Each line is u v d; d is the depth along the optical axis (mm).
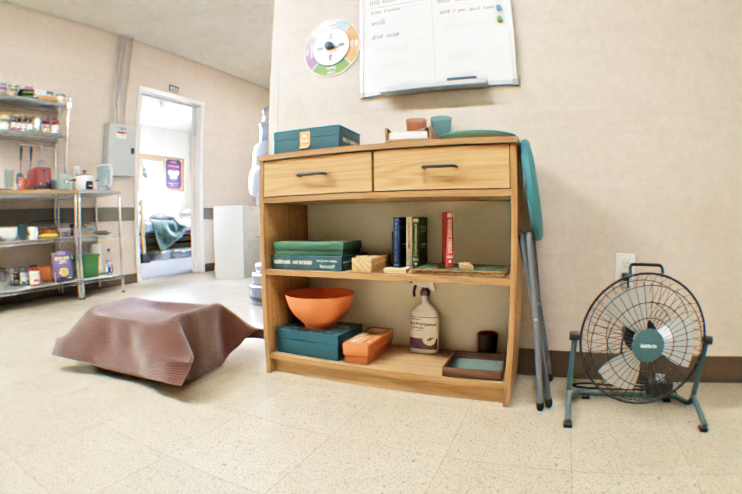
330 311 1498
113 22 3198
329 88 1693
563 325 1430
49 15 2712
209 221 5058
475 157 1193
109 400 1206
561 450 940
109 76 3491
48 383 1276
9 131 2480
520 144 1190
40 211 2981
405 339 1658
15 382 1235
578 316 1406
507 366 1214
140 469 842
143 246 6370
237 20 3627
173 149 8059
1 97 2307
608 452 897
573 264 1398
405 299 1641
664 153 1224
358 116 1656
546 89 1364
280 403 1286
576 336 1126
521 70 1390
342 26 1634
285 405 1272
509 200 1415
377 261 1433
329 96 1697
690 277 1229
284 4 1739
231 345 1663
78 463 817
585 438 983
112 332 1404
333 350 1475
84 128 3326
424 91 1517
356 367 1415
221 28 3762
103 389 1290
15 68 2541
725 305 1178
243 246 4302
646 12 1168
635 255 1306
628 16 1199
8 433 875
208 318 1545
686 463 775
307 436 1075
